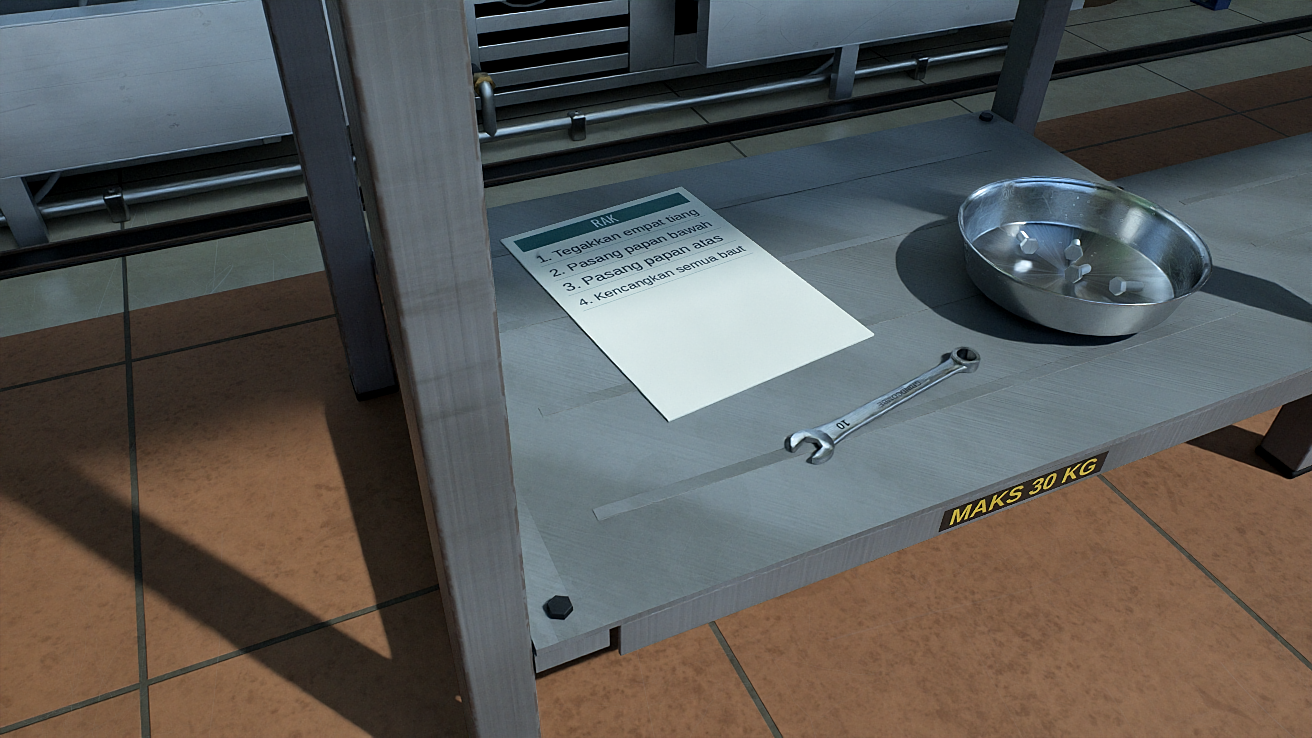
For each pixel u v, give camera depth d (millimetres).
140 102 807
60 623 544
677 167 989
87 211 863
